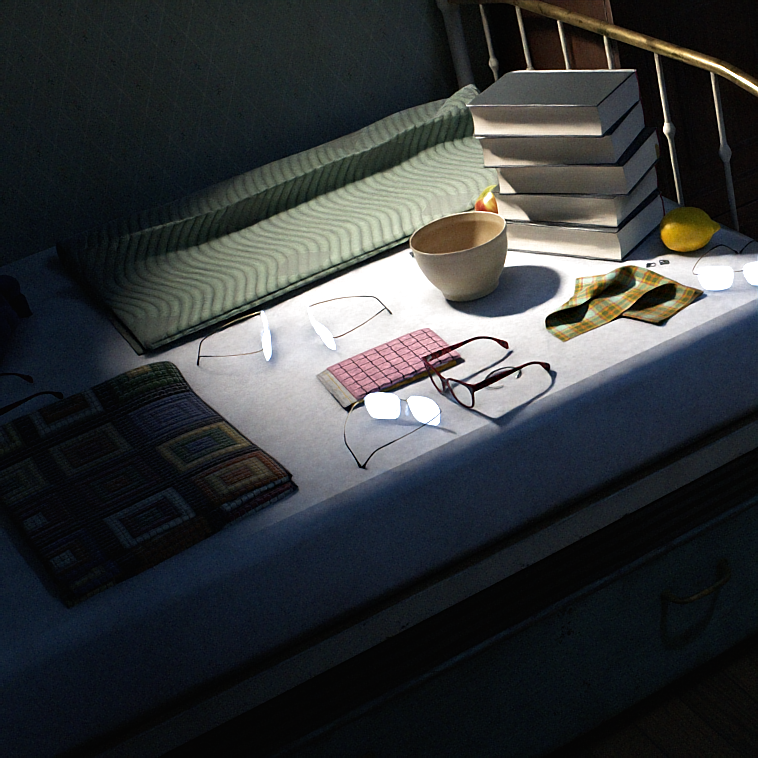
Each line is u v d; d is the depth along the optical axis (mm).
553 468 2138
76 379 2374
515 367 2202
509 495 2109
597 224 2466
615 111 2388
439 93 3394
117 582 1856
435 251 2470
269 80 3140
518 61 3349
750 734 2357
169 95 3021
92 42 2886
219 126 3110
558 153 2412
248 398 2238
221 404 2231
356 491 1981
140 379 2232
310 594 1967
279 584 1933
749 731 2363
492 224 2463
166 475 2032
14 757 1785
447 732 2155
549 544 2166
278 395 2235
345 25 3198
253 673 1961
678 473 2268
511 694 2204
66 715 1809
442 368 2232
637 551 2504
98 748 1864
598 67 3042
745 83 2386
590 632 2254
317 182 2831
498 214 2544
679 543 2301
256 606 1923
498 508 2106
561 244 2516
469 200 2726
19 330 2568
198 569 1873
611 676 2315
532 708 2239
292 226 2739
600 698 2318
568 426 2129
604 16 2933
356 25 3213
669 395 2221
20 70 2820
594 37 3004
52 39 2836
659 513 2582
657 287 2330
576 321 2308
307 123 3228
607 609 2258
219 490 1973
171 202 2883
